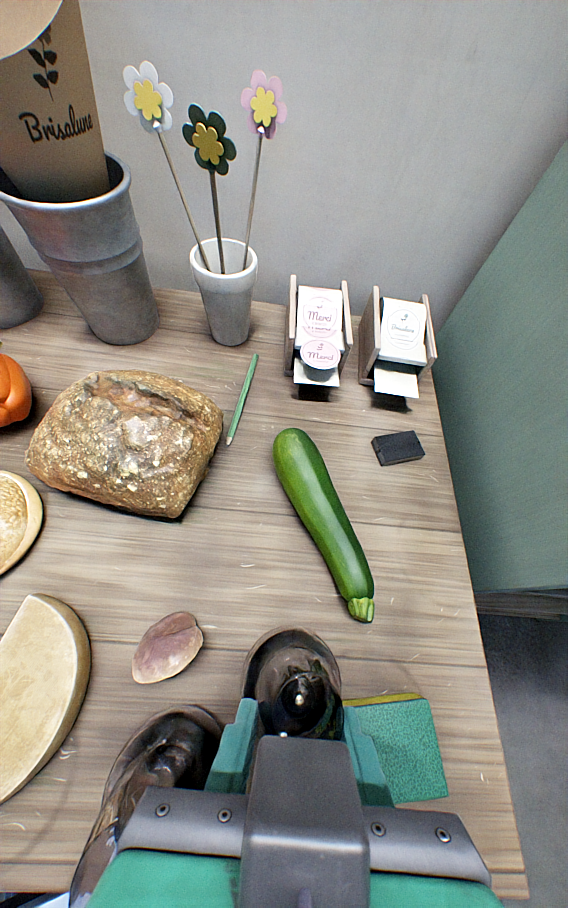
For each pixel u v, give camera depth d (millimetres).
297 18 275
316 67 299
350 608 281
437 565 324
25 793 217
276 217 415
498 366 361
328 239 435
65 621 242
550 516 274
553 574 265
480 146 340
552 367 289
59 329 413
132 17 280
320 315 384
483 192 376
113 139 356
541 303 310
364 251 446
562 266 291
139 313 385
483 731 263
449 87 304
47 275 457
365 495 352
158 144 357
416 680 275
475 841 232
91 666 254
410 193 382
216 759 138
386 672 275
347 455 374
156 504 277
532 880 853
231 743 148
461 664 285
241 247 365
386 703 246
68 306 433
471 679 280
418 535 337
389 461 362
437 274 468
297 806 82
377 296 411
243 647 272
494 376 366
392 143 343
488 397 372
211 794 108
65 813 215
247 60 298
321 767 95
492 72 294
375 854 92
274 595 294
